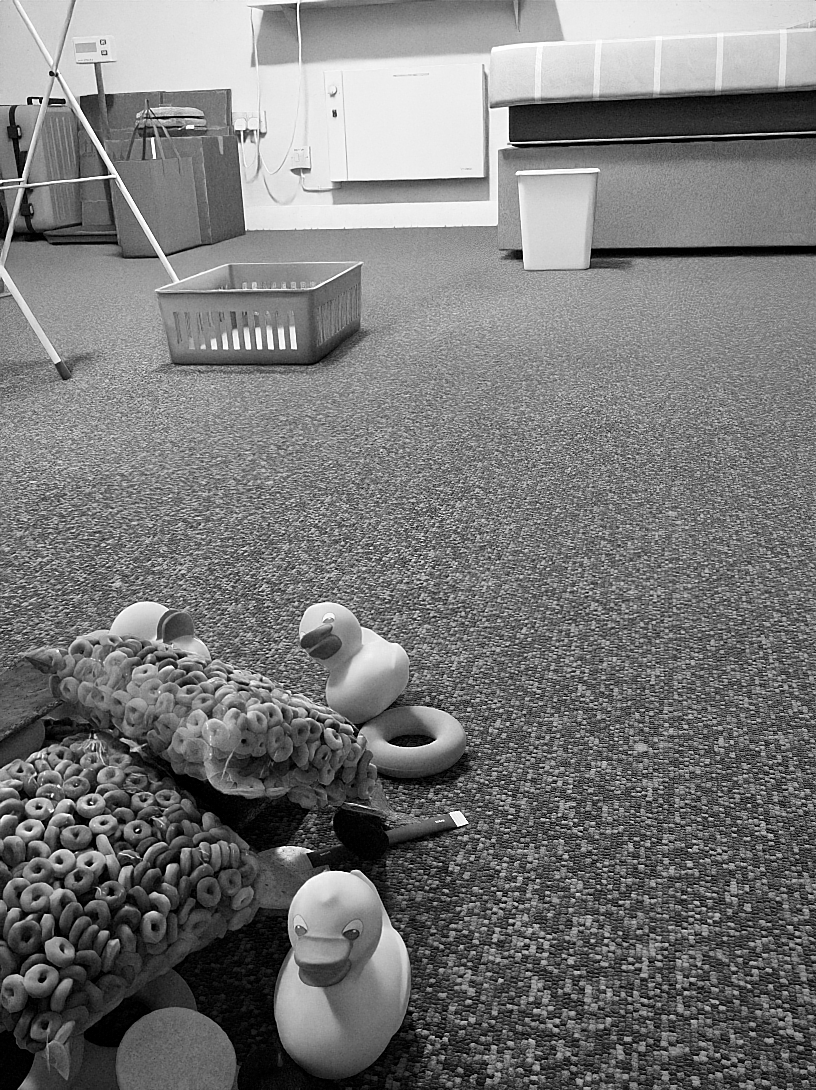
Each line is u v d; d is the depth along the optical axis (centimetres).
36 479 137.9
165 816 52.9
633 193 324.9
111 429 160.3
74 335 239.1
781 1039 50.1
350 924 47.0
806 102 308.3
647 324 225.3
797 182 314.0
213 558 109.9
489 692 81.8
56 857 48.2
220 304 196.9
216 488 131.6
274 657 88.6
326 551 110.5
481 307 254.5
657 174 321.5
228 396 177.7
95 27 467.0
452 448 144.1
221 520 120.6
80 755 55.1
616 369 185.8
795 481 125.8
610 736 75.3
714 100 313.3
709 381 174.8
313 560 108.3
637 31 421.8
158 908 48.3
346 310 219.3
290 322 235.7
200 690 53.6
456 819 66.5
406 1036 51.1
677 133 318.7
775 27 411.0
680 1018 51.5
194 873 50.1
